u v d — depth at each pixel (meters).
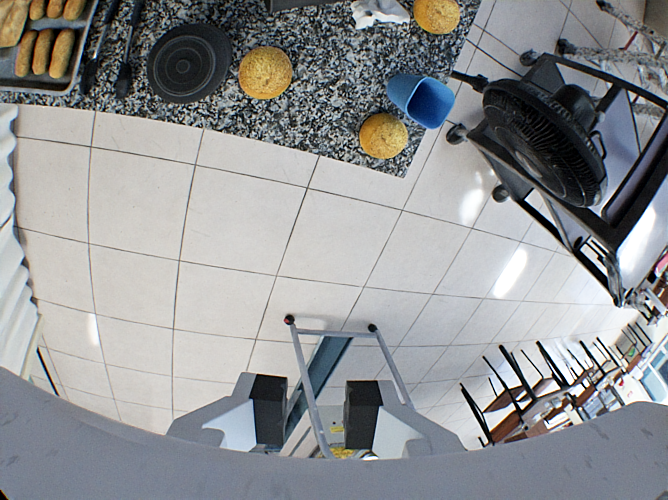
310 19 0.415
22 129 1.010
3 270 1.018
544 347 3.499
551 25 1.392
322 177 1.617
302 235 1.764
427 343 2.607
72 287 1.540
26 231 1.271
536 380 4.139
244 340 2.079
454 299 2.384
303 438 1.553
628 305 1.988
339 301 2.087
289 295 1.962
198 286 1.769
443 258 2.119
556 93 0.664
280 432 0.090
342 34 0.438
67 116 1.089
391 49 0.466
